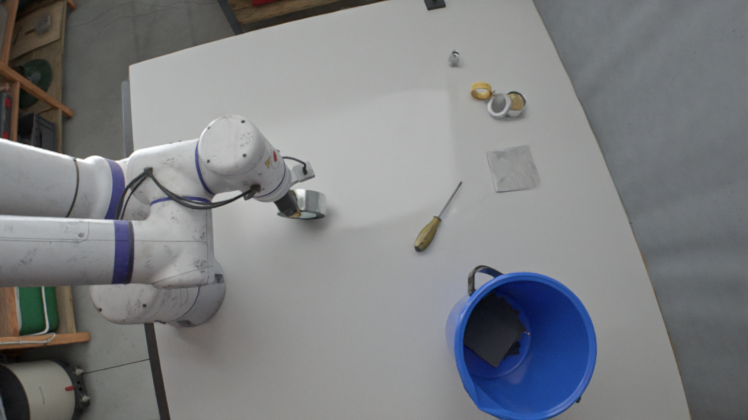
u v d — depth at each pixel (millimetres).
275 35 1147
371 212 1013
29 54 2054
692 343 852
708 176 719
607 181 1033
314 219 1008
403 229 1001
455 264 979
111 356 1754
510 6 1174
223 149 567
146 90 1104
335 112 1083
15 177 530
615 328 938
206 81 1110
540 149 1056
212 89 1103
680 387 897
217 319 946
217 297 924
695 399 854
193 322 902
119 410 1692
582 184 1031
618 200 1020
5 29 1618
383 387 908
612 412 887
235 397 901
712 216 729
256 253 987
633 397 895
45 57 2044
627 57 860
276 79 1110
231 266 979
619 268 975
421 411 894
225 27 2203
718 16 594
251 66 1121
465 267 977
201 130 1071
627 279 968
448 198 1022
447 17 1162
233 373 915
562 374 732
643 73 825
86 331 1781
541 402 695
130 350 1763
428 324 944
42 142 1795
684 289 851
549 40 1144
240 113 1083
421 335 937
